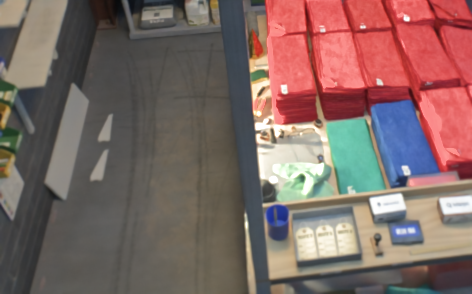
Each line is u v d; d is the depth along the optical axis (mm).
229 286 2969
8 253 2745
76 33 4082
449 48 2833
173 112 3916
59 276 3023
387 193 1964
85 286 2979
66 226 3251
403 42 2802
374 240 1809
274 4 3066
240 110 1257
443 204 1911
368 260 1815
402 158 2352
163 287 2969
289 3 3071
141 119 3871
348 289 2056
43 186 3245
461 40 2877
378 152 2539
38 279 3012
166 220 3272
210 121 3849
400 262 1810
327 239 1868
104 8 4623
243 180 1425
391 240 1853
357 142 2535
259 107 2758
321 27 2926
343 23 2955
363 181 2376
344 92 2565
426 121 2516
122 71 4240
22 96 3061
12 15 2569
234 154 3631
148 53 4393
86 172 3539
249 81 1202
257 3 4743
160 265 3063
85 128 3816
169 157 3620
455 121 2435
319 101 2783
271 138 2566
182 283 2985
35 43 2981
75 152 3639
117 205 3353
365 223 1917
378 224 1913
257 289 1807
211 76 4186
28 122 3054
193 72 4222
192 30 4519
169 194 3407
